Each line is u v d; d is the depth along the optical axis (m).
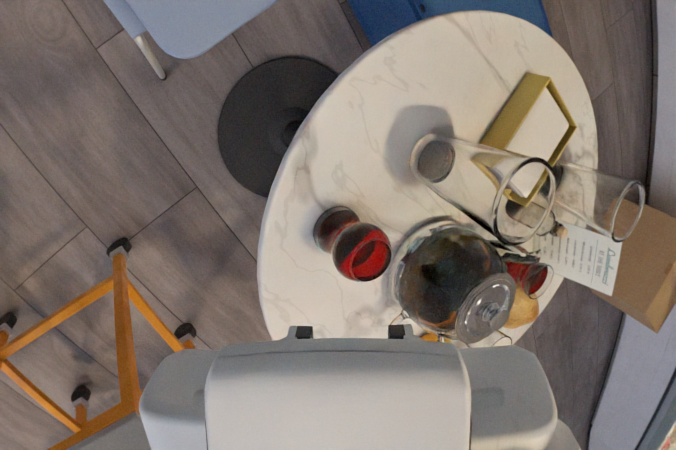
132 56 0.958
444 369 0.095
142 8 0.545
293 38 1.114
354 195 0.486
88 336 1.180
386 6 1.014
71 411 1.244
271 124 1.152
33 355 1.118
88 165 1.011
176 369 0.210
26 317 1.070
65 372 1.186
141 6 0.544
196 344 1.357
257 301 1.394
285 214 0.458
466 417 0.092
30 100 0.883
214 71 1.062
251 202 1.252
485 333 0.497
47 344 1.128
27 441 1.205
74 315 1.137
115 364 1.255
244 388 0.096
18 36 0.810
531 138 0.525
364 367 0.096
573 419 3.410
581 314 2.510
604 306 2.658
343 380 0.094
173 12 0.567
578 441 3.893
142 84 0.996
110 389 1.280
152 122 1.044
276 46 1.104
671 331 2.390
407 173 0.506
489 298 0.471
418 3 0.880
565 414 3.218
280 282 0.489
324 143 0.446
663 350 2.508
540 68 0.536
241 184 1.206
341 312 0.546
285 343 0.107
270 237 0.461
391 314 0.587
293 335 0.263
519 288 0.643
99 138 0.999
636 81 1.881
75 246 1.070
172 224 1.173
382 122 0.465
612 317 2.825
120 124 1.010
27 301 1.056
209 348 1.385
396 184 0.505
